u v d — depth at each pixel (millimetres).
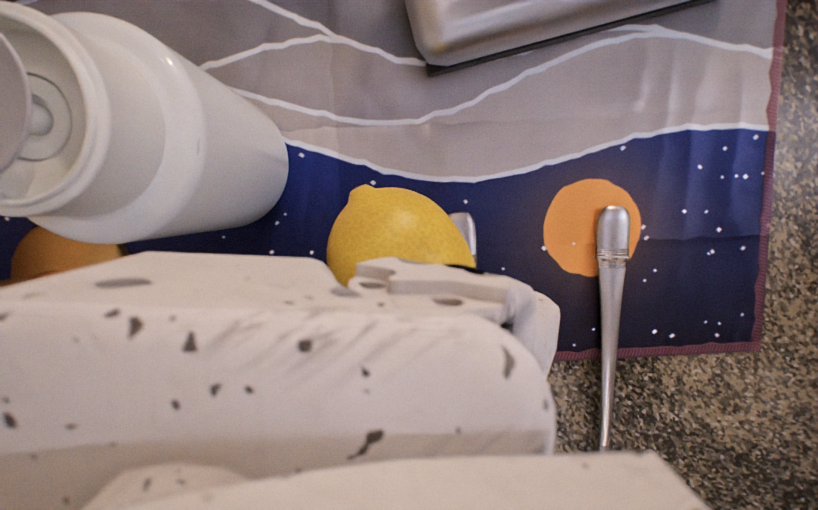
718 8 168
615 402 191
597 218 176
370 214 129
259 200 150
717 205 178
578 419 191
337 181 174
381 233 125
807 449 195
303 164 173
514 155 174
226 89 126
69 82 81
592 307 184
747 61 171
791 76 173
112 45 93
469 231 173
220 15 165
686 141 175
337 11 165
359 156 173
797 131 176
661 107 173
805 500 199
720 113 173
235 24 165
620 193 177
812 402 192
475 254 175
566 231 179
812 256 183
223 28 166
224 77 168
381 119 171
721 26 169
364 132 172
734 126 174
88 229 99
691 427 193
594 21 145
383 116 171
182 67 97
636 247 180
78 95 81
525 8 135
